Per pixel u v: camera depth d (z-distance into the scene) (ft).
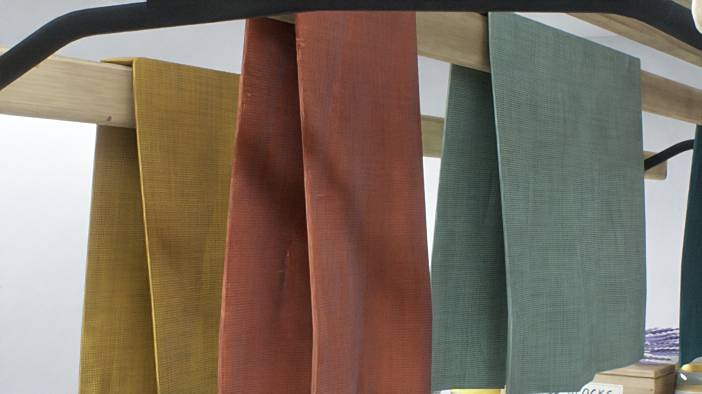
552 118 2.894
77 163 7.251
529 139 2.785
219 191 2.535
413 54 2.299
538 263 2.830
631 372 7.104
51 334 8.406
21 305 7.901
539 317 2.837
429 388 2.287
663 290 7.511
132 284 2.479
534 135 2.811
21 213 7.217
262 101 2.066
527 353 2.779
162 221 2.361
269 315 2.153
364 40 2.160
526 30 2.769
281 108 2.116
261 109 2.066
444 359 2.749
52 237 7.607
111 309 2.441
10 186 6.970
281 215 2.149
